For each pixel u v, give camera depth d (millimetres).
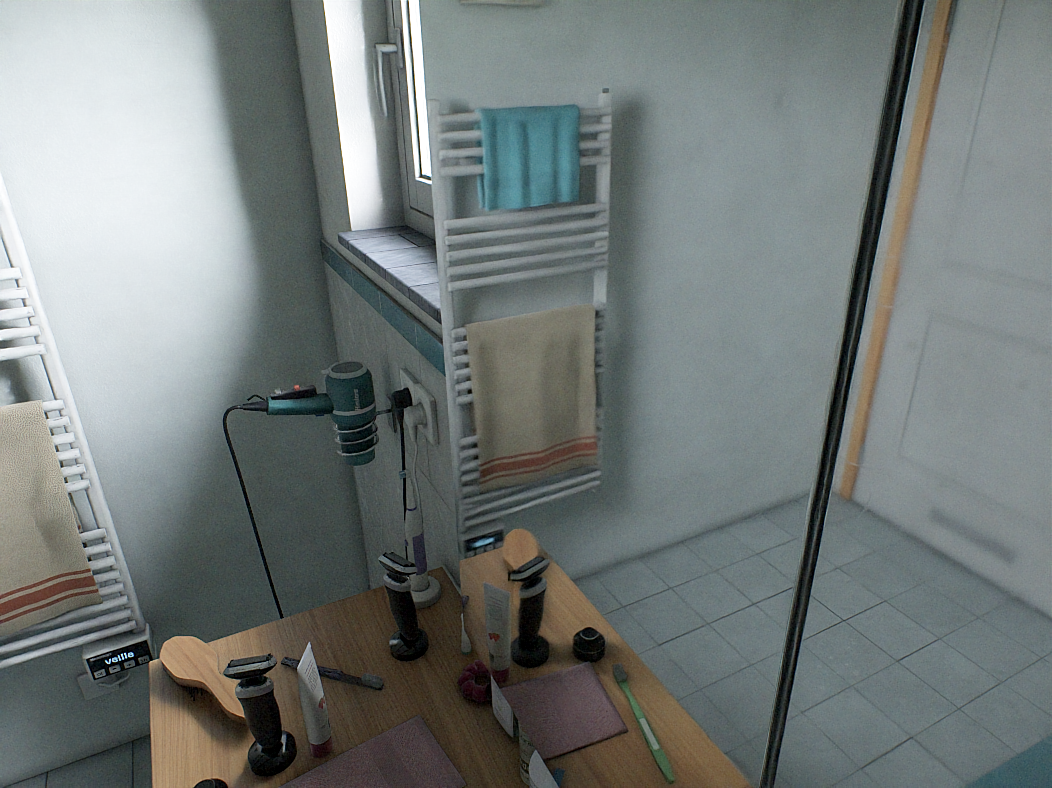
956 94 168
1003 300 168
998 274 168
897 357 197
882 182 194
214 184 1537
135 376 1607
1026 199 159
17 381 1503
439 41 433
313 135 1547
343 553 2039
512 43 353
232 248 1601
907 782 225
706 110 242
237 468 1284
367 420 1333
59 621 1642
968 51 163
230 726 970
